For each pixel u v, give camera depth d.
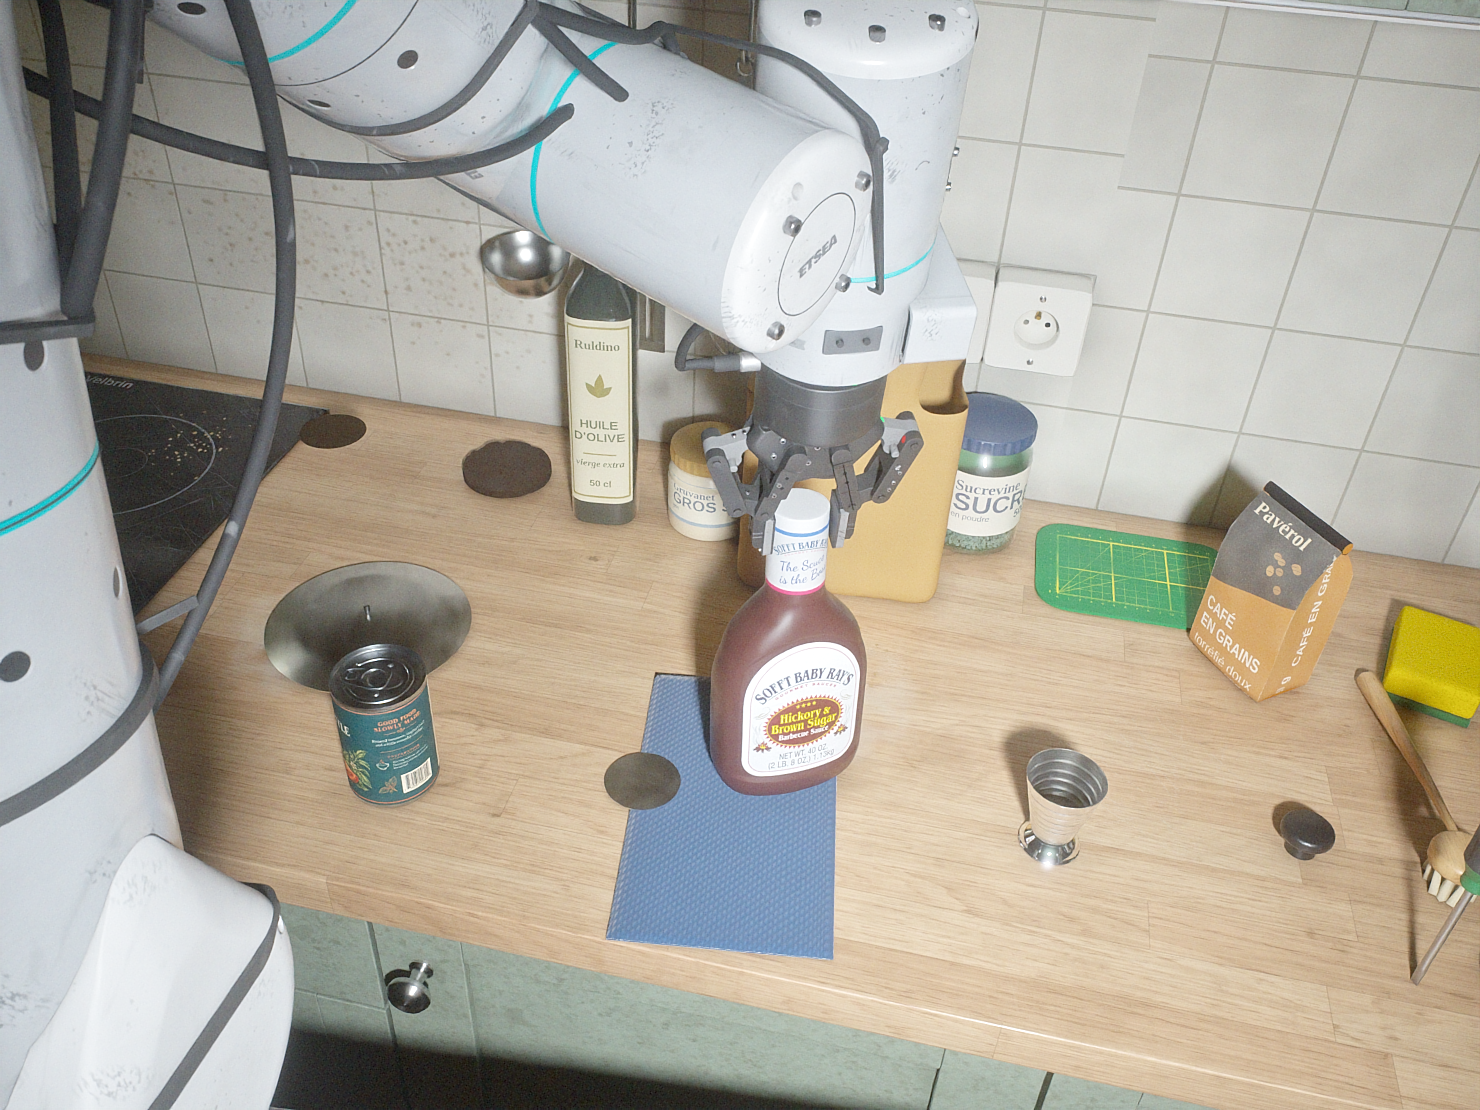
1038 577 1.172
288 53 0.418
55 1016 0.347
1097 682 1.067
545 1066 1.031
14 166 0.271
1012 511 1.178
